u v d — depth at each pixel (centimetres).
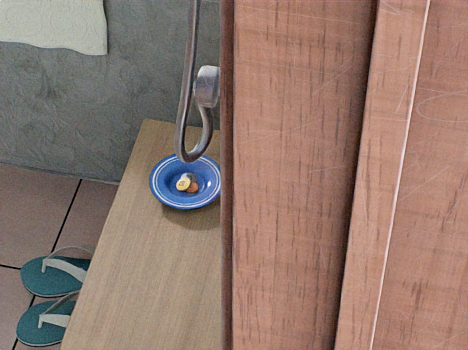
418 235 40.3
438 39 33.7
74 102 201.2
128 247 169.4
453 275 41.5
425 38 33.8
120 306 162.5
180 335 159.4
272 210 41.0
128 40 188.2
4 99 204.9
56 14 186.4
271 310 45.4
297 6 34.0
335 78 35.7
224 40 38.7
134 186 177.1
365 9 33.5
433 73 34.7
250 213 41.4
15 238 223.8
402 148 35.6
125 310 162.0
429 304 43.0
